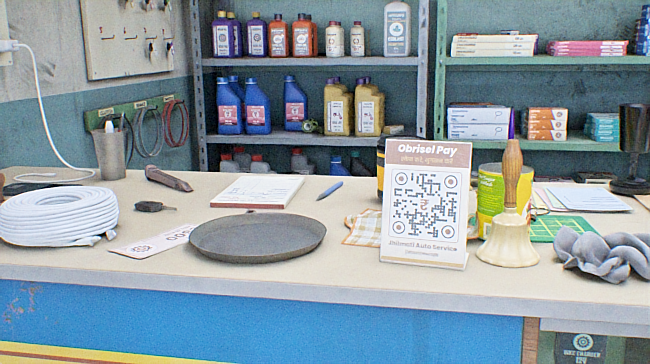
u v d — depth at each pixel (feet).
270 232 2.963
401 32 7.619
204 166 8.261
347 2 8.560
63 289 2.664
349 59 7.565
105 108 6.055
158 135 7.097
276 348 2.524
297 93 8.443
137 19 6.617
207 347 2.588
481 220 2.798
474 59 7.276
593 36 8.043
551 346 4.088
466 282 2.340
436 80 7.405
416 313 2.367
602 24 7.989
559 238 2.541
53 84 5.310
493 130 7.564
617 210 3.222
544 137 7.499
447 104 8.614
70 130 5.576
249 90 8.127
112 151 4.089
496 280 2.356
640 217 3.152
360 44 7.993
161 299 2.578
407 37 7.633
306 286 2.355
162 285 2.479
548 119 7.432
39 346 2.759
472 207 3.380
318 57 7.905
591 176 7.986
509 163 2.482
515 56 7.267
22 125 4.931
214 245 2.783
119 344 2.673
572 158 8.451
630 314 2.136
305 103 8.484
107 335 2.674
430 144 2.477
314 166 8.825
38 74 5.108
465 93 8.531
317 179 4.110
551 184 3.887
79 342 2.712
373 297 2.311
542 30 8.149
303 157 8.777
